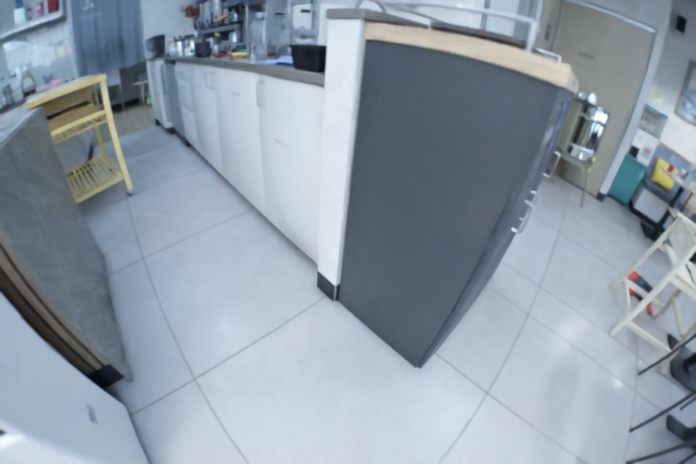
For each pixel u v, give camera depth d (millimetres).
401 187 727
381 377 964
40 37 1375
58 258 599
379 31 567
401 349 1019
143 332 966
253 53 1058
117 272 1189
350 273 1072
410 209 734
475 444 744
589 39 1896
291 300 1219
